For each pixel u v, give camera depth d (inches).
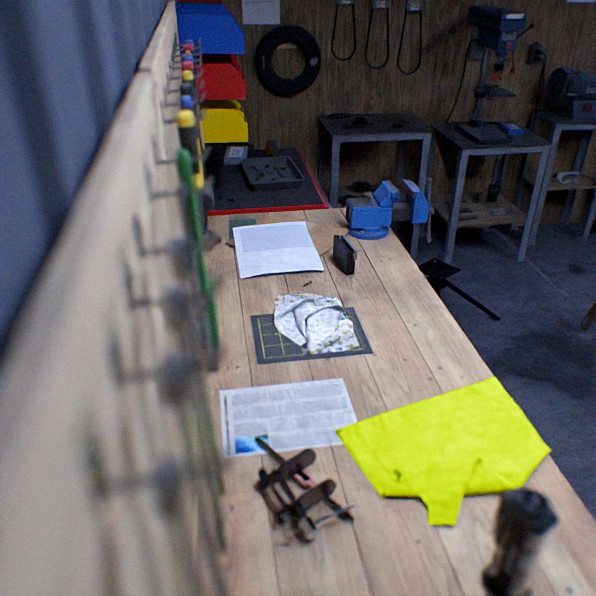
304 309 63.13
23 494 7.67
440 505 41.50
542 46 141.30
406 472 43.95
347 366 56.12
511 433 48.25
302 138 145.47
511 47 125.24
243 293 67.77
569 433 97.18
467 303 132.52
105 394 13.26
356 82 140.49
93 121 22.13
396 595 36.32
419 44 138.29
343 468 45.14
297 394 52.53
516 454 46.17
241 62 133.84
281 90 135.92
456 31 138.13
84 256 12.54
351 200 80.56
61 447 9.54
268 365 56.16
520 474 43.88
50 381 9.22
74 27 20.08
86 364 11.68
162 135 35.54
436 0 133.81
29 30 12.84
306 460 43.56
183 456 32.62
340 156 149.57
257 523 40.78
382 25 134.70
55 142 14.18
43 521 8.38
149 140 27.53
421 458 45.96
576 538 39.90
